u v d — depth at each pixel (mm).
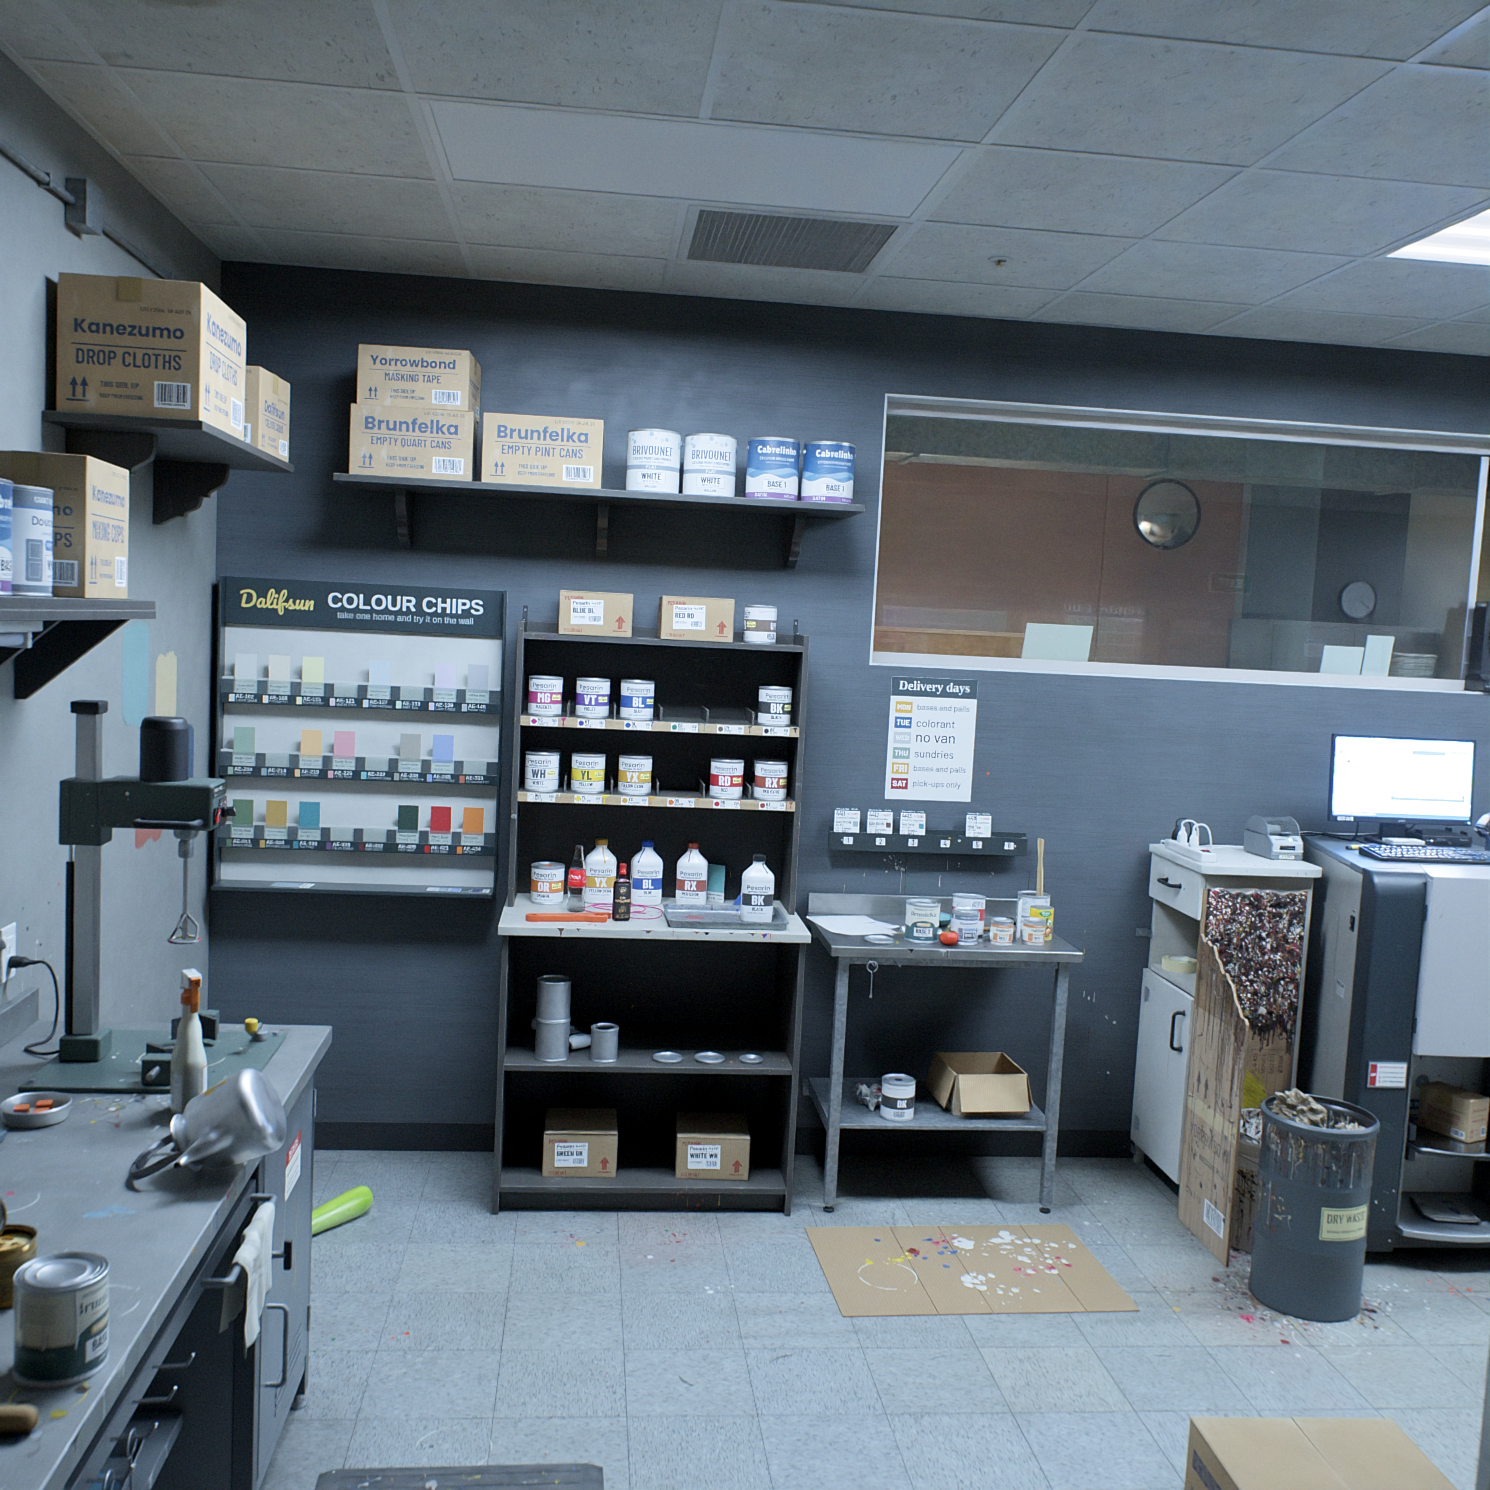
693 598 4505
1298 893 4546
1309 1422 2405
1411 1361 3746
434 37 2667
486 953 4806
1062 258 4001
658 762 4778
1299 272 4024
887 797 4901
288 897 4719
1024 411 4942
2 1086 2745
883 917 4872
